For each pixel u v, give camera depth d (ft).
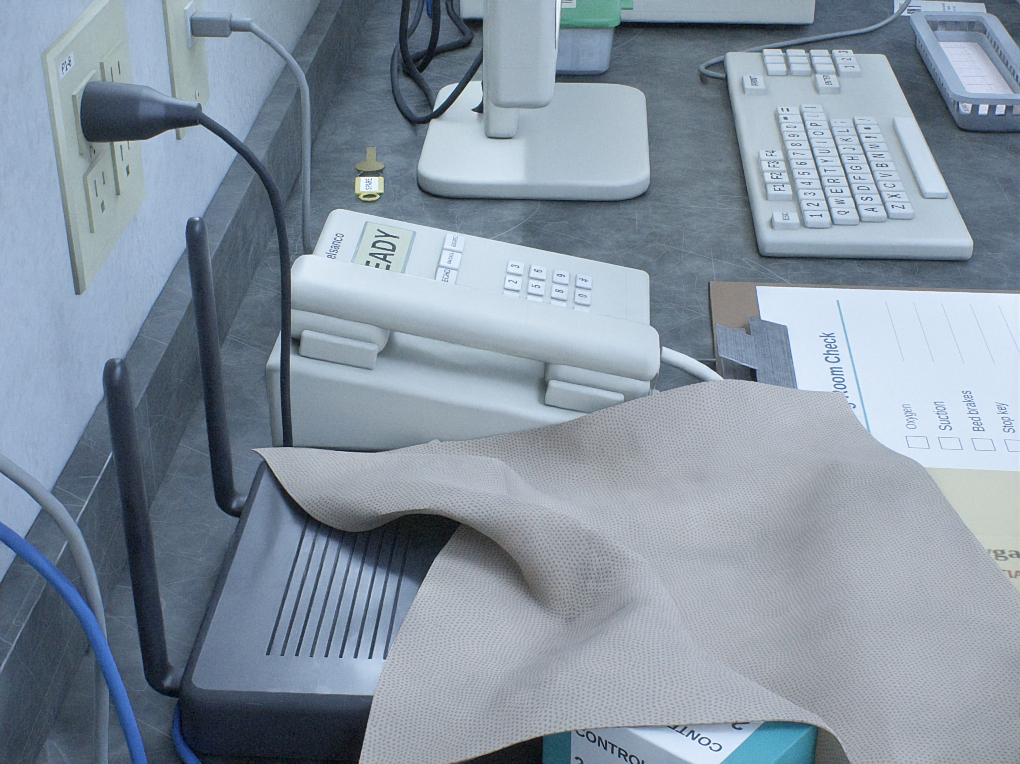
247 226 3.425
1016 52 4.510
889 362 3.133
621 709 1.957
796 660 2.306
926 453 2.846
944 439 2.886
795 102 4.314
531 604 2.340
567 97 4.351
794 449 2.807
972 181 3.971
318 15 4.506
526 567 2.323
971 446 2.866
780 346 3.172
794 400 2.912
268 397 2.810
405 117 4.368
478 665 2.162
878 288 3.426
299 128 4.002
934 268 3.537
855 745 2.110
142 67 2.841
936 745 2.089
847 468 2.664
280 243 2.566
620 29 5.059
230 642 2.221
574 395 2.786
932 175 3.812
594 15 4.573
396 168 4.048
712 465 2.767
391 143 4.199
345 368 2.784
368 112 4.402
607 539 2.312
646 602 2.185
